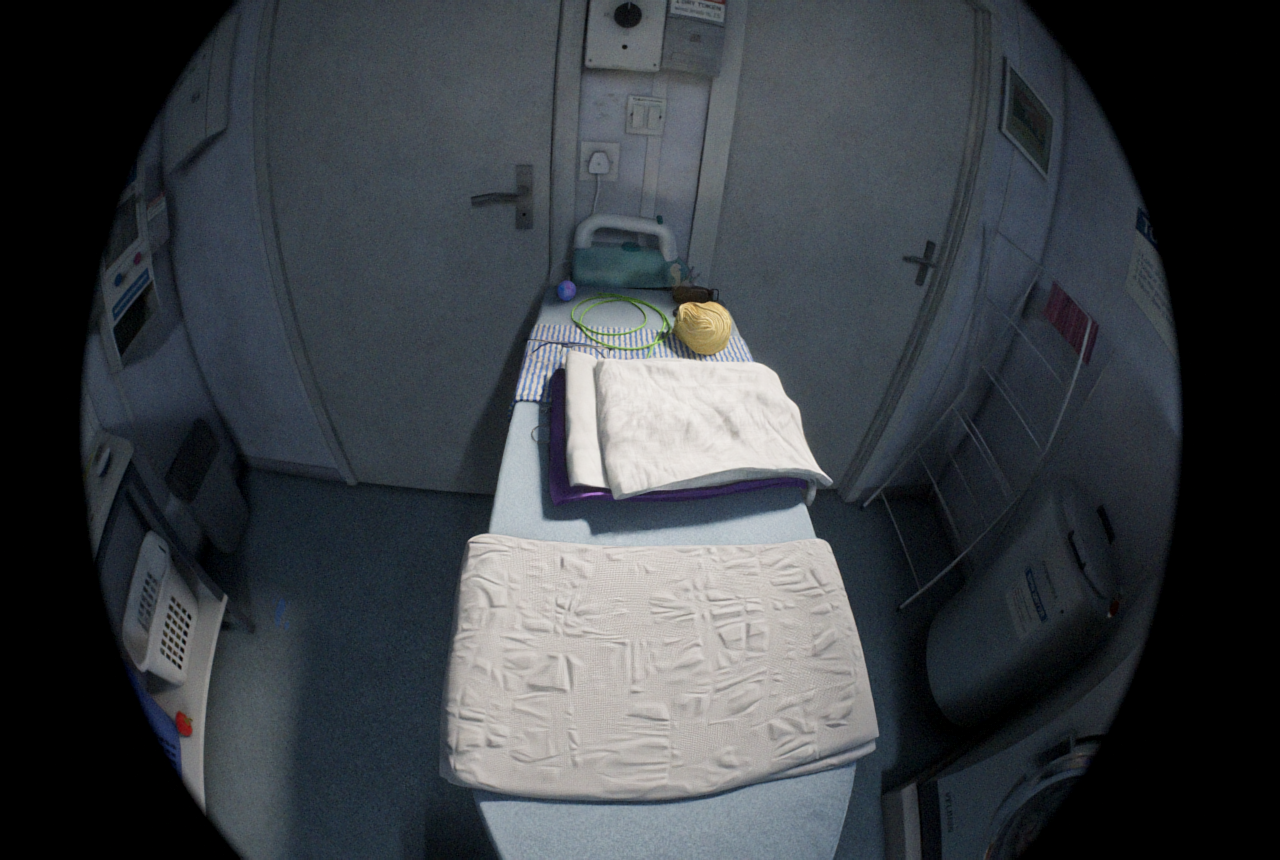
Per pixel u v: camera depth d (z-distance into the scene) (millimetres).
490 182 827
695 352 669
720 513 455
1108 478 541
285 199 720
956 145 733
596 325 707
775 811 230
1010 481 1125
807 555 411
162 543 524
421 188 808
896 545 1482
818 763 258
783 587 388
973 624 802
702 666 329
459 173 801
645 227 792
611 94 716
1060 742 209
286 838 368
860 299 1107
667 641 345
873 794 768
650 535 428
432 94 661
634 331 694
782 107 768
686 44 589
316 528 1265
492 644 318
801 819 220
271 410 1182
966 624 839
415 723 885
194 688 439
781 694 309
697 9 534
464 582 365
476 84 667
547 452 495
